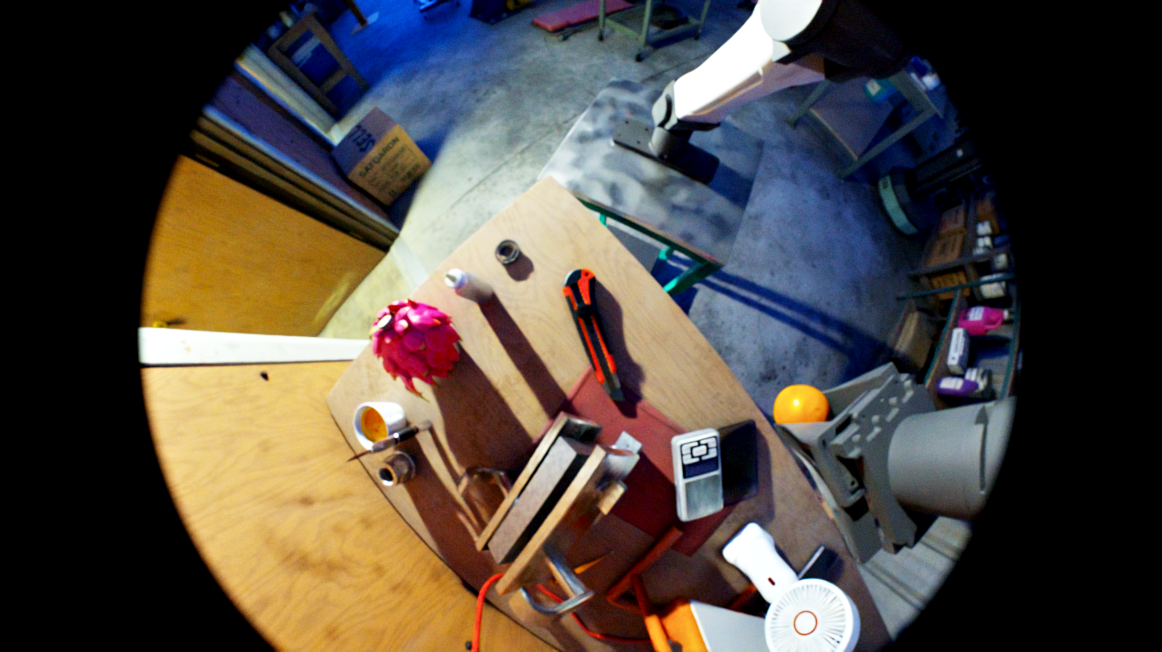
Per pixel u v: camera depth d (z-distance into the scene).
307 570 0.142
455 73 1.380
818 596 0.139
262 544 0.118
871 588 0.562
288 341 0.311
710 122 0.263
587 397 0.303
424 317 0.238
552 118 1.315
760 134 1.277
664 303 0.309
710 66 0.175
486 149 1.314
